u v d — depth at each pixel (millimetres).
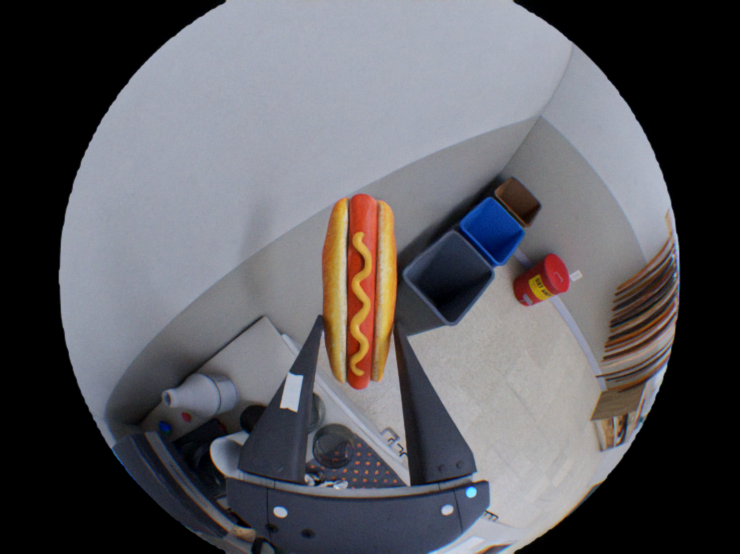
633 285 778
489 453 1174
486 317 1571
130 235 133
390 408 1258
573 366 1503
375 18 121
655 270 508
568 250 1348
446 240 1109
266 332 495
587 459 1030
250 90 134
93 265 95
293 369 127
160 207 149
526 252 1717
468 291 1170
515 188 1405
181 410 376
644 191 462
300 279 526
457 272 1211
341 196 382
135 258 153
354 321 161
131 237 135
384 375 1334
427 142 425
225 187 201
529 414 1307
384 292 165
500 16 120
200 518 77
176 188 152
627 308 874
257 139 184
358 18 115
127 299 167
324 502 61
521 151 1234
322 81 174
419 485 81
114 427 145
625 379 936
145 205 132
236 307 398
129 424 254
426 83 263
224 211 224
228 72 103
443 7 115
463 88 323
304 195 311
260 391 442
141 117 67
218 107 126
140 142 85
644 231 610
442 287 1393
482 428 1251
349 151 300
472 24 157
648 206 475
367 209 149
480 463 1141
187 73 73
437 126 394
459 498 63
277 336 496
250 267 344
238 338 478
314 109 200
